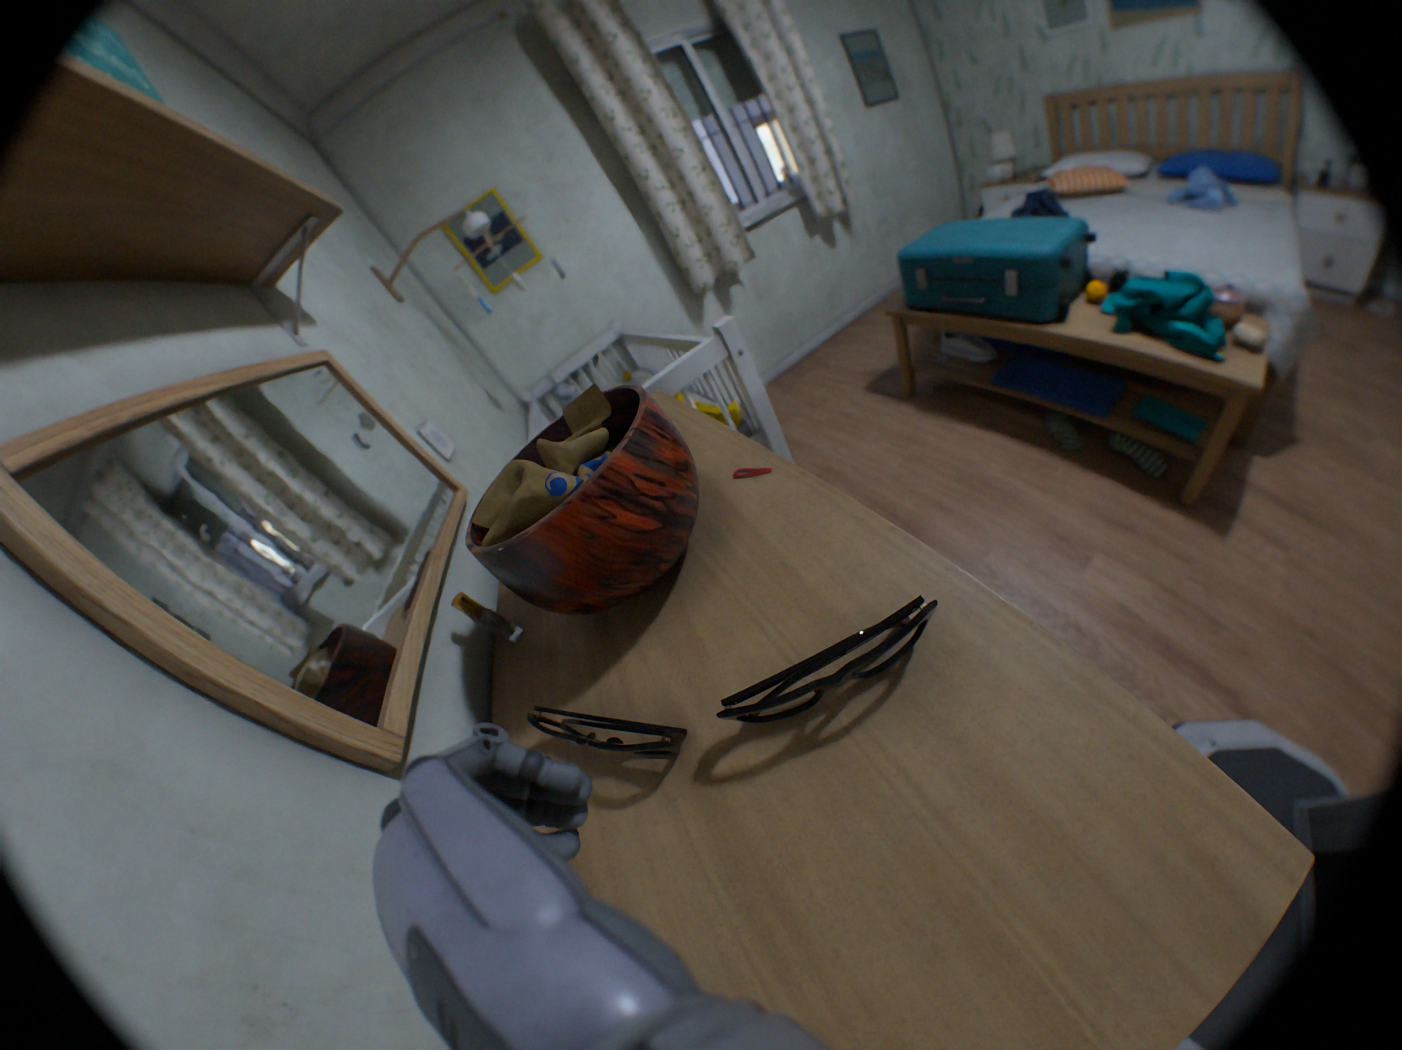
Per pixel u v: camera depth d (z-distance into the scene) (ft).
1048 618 2.293
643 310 5.849
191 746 0.311
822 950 0.359
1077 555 2.403
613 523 0.793
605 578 0.844
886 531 0.833
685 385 2.542
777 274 6.387
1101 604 2.056
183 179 0.372
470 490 2.177
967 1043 0.169
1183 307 1.363
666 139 4.042
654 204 4.575
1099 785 0.305
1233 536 1.438
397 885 0.172
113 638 0.255
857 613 0.741
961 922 0.298
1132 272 1.999
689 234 4.915
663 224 4.805
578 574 0.816
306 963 0.235
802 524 0.991
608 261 5.239
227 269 0.798
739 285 6.239
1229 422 1.256
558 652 1.147
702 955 0.419
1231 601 1.275
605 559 0.817
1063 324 2.378
